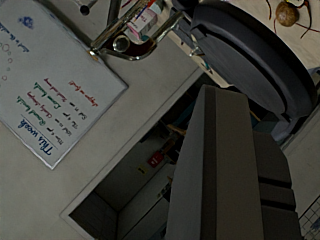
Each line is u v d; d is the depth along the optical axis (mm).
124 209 7757
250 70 313
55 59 3096
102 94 3135
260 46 284
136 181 7951
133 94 3163
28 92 3095
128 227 6265
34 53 3082
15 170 3131
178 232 52
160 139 7940
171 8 1504
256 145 58
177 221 56
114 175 7917
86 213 6249
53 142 3128
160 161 7962
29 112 3104
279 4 823
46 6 3081
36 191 3151
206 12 312
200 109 59
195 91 7893
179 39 1877
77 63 3110
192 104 6208
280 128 1542
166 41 3159
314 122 3262
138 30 1794
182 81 3183
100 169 3176
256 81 324
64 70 3106
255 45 285
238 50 300
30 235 3165
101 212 7040
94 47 731
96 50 737
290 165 3279
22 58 3078
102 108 3141
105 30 735
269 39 281
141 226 5654
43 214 3164
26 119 3105
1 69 3070
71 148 3153
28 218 3157
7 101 3087
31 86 3094
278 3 857
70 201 3173
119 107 3161
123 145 3178
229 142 51
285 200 50
